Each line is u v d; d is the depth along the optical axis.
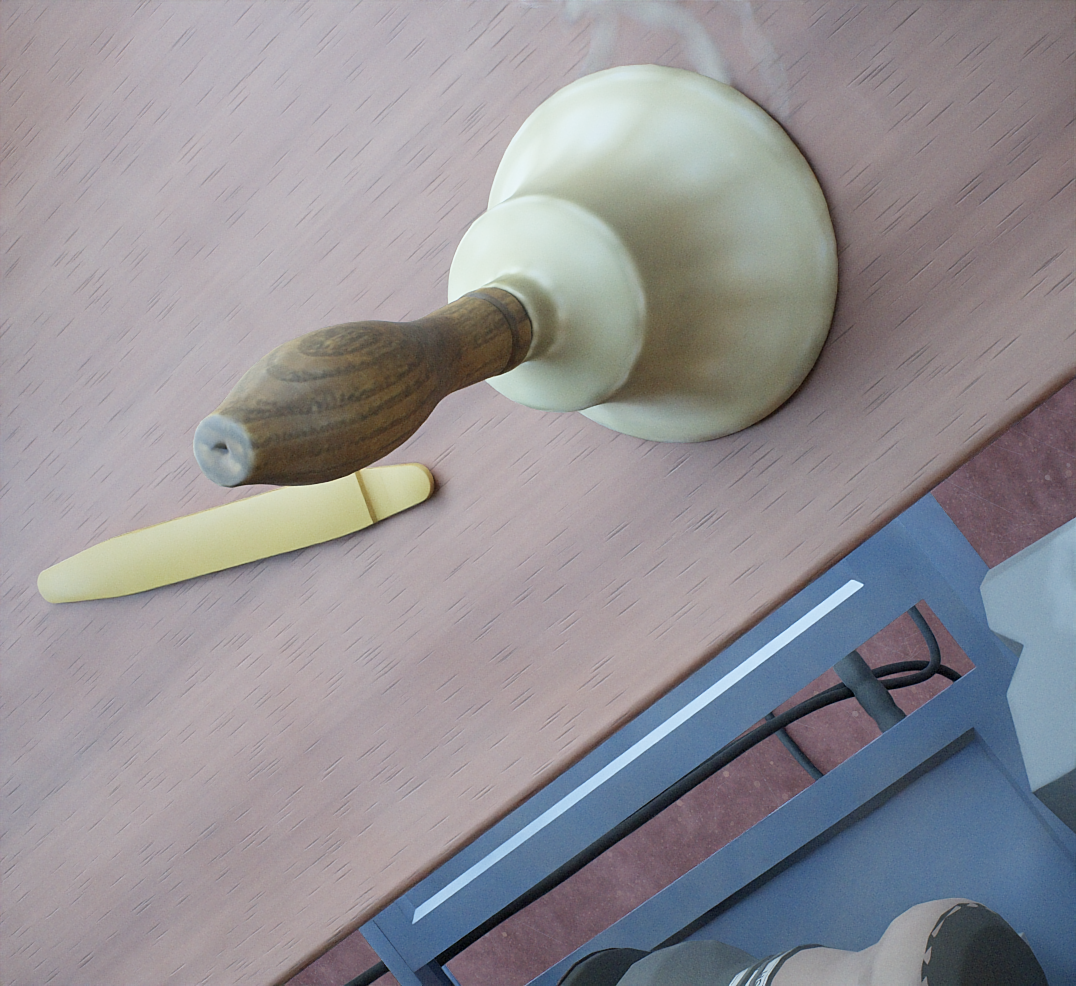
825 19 0.540
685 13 0.554
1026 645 0.129
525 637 0.618
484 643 0.624
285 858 0.672
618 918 1.958
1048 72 0.520
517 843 1.027
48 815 0.709
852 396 0.561
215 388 0.642
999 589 0.132
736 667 0.960
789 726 1.842
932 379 0.551
